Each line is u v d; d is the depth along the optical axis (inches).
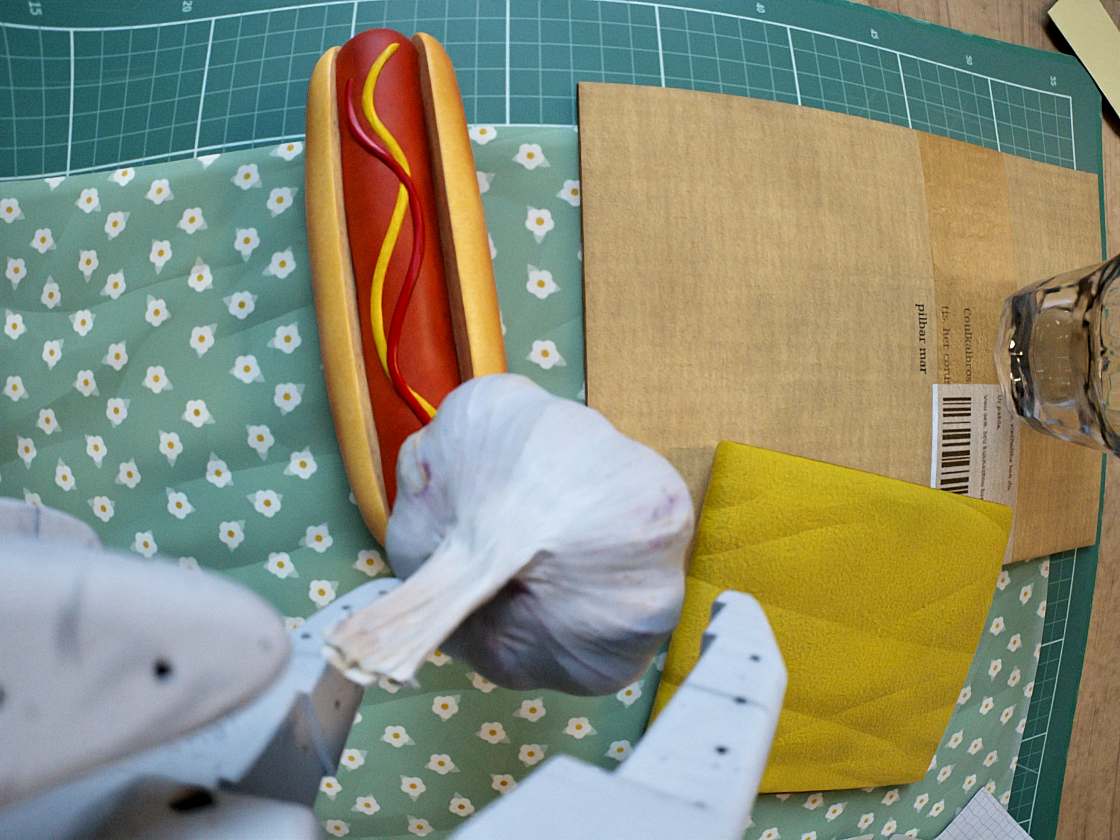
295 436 7.31
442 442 4.41
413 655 3.18
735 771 2.55
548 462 4.08
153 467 7.05
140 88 6.56
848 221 7.94
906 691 8.22
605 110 7.36
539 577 3.83
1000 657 9.24
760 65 7.76
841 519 7.65
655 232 7.57
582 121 7.33
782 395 7.98
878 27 7.98
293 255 7.13
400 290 6.18
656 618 4.12
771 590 7.60
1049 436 8.81
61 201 6.52
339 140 6.18
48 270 6.58
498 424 4.37
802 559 7.62
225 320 7.06
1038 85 8.52
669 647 7.75
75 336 6.73
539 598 3.88
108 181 6.61
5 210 6.40
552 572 3.84
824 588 7.72
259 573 7.36
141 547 7.09
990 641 9.15
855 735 8.19
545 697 8.02
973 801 9.47
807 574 7.65
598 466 4.10
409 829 7.92
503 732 7.99
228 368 7.12
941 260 8.22
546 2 7.28
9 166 6.36
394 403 6.29
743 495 7.40
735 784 2.47
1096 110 8.76
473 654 4.23
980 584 8.21
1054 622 9.42
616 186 7.46
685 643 7.58
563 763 2.13
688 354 7.75
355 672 3.04
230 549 7.29
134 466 7.01
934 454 8.43
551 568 3.83
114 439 6.94
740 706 2.99
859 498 7.66
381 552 7.57
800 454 8.08
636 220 7.53
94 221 6.64
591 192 7.42
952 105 8.27
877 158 7.94
